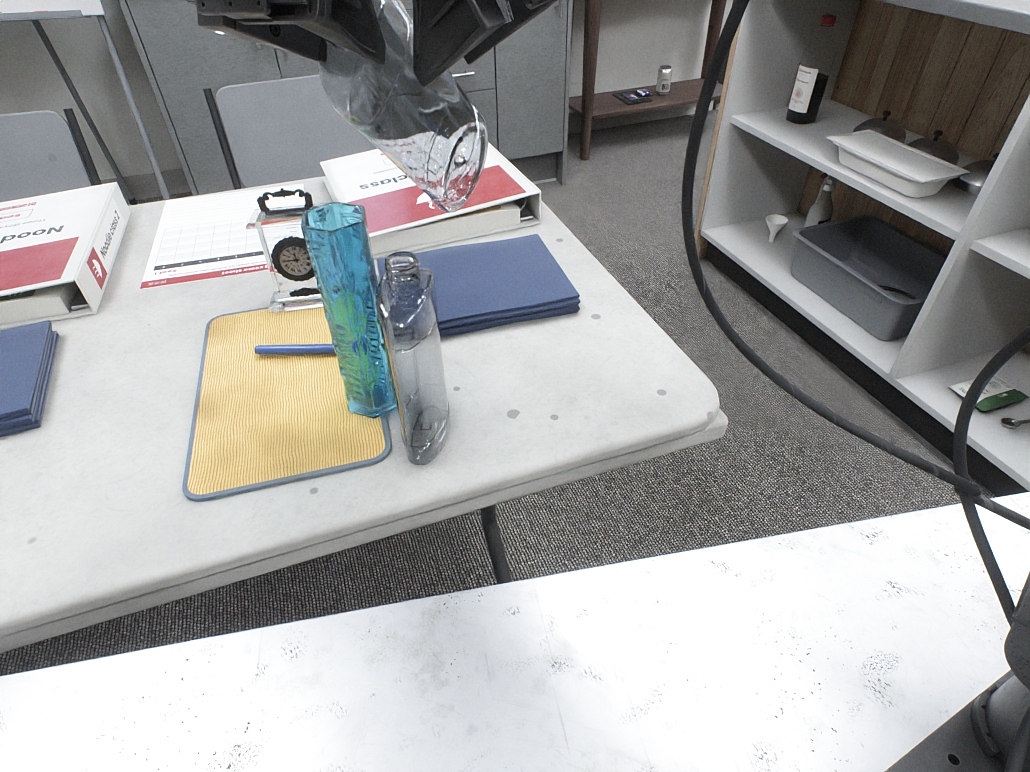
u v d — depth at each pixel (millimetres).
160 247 902
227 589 1325
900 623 443
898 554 484
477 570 1343
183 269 854
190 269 854
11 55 2373
